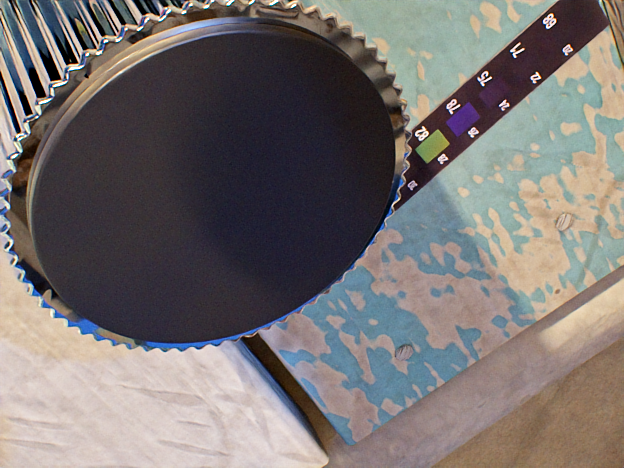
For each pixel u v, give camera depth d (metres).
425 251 0.331
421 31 0.286
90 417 0.315
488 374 0.381
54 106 0.171
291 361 0.335
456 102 0.303
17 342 0.291
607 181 0.345
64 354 0.299
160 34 0.170
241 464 0.351
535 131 0.321
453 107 0.304
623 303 0.382
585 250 0.359
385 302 0.336
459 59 0.296
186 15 0.170
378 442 0.380
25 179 0.177
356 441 0.367
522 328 0.369
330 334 0.335
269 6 0.175
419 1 0.280
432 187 0.318
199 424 0.334
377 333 0.343
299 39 0.178
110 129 0.174
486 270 0.346
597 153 0.336
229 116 0.182
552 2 0.297
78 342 0.299
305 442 0.357
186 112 0.178
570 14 0.302
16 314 0.286
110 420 0.319
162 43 0.170
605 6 0.326
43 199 0.177
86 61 0.168
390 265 0.328
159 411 0.324
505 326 0.365
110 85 0.169
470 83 0.301
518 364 0.381
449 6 0.285
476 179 0.323
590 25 0.307
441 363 0.363
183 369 0.319
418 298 0.341
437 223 0.326
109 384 0.311
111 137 0.175
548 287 0.362
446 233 0.330
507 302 0.358
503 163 0.323
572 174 0.337
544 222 0.344
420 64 0.291
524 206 0.337
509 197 0.332
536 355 0.381
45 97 0.170
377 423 0.367
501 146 0.319
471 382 0.381
